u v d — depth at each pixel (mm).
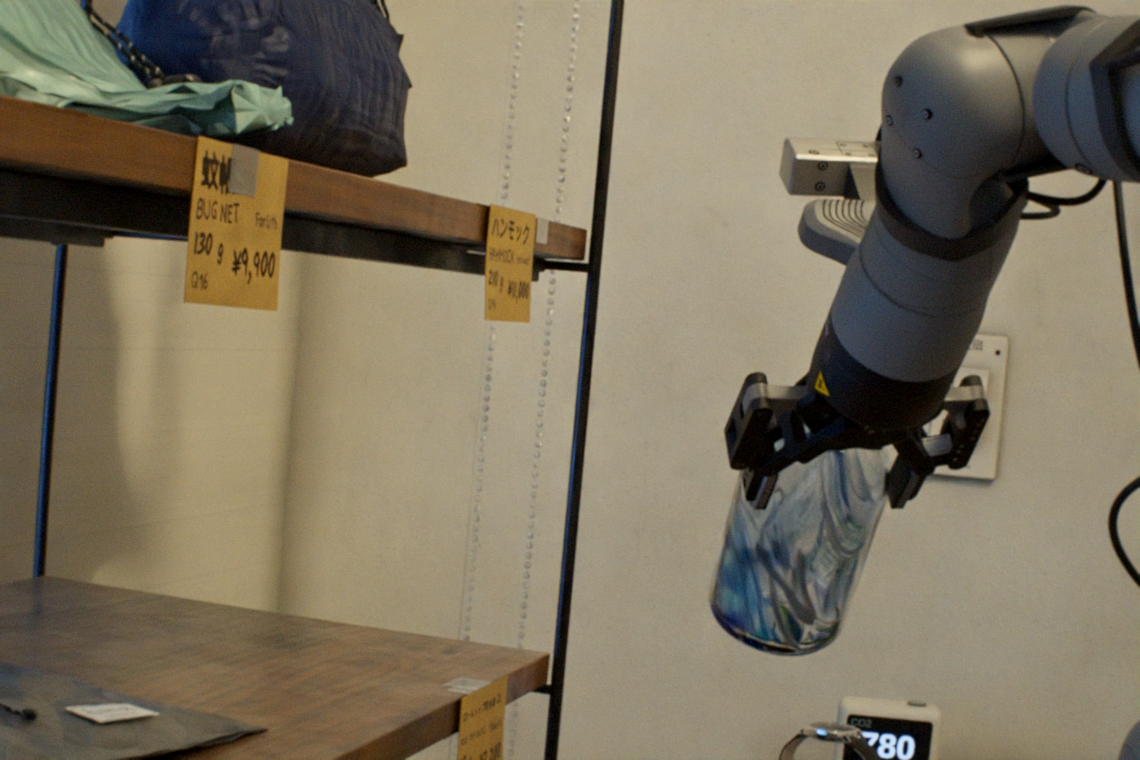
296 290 1714
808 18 1588
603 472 1645
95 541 1408
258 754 768
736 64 1607
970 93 800
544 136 1657
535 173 1660
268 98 703
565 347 1654
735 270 1610
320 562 1724
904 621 1571
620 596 1642
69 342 1347
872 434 1036
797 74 1592
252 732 802
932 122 810
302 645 1018
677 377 1625
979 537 1552
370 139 948
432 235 838
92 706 761
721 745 1617
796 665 1598
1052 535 1534
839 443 1026
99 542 1414
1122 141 717
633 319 1636
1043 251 1534
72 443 1364
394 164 1004
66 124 534
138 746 733
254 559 1681
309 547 1727
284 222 733
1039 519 1537
